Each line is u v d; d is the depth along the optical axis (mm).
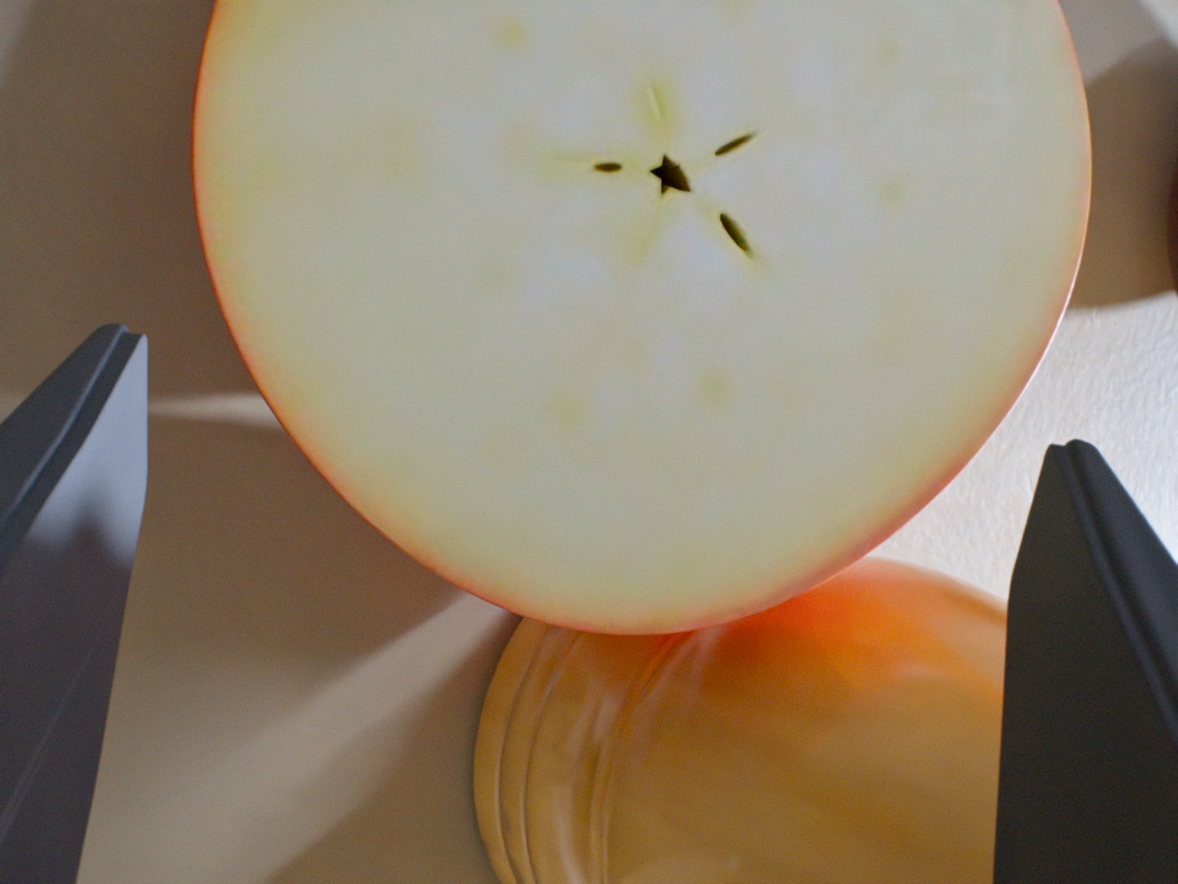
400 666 185
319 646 180
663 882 163
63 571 98
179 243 166
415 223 142
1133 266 236
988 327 159
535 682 183
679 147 149
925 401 158
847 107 154
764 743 158
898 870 146
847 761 153
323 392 140
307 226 139
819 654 162
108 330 109
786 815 154
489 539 146
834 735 155
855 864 149
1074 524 104
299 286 139
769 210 152
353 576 181
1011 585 117
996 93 158
